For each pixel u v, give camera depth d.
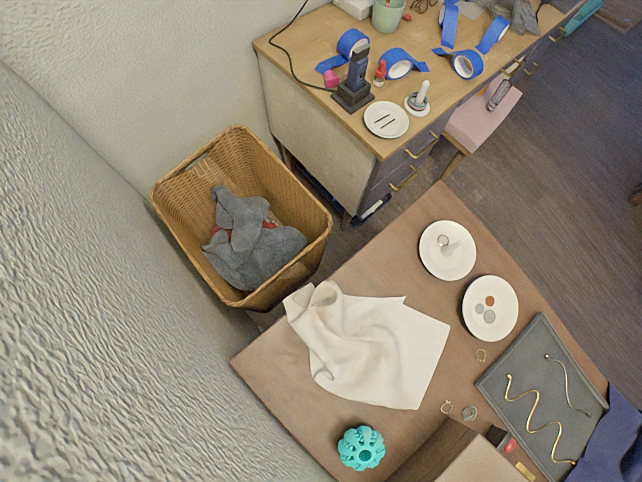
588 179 1.573
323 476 0.445
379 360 0.496
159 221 0.973
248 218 1.099
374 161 0.809
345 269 0.555
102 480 0.125
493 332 0.513
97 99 0.617
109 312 0.275
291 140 1.140
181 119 0.878
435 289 0.547
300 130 1.016
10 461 0.100
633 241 1.477
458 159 1.243
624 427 0.459
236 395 0.434
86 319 0.227
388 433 0.486
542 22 0.884
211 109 0.935
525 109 1.682
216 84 0.864
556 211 1.514
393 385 0.487
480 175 1.555
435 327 0.530
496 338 0.503
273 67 0.851
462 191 1.530
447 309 0.539
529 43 0.850
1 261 0.165
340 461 0.473
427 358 0.516
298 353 0.520
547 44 1.154
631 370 1.294
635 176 1.590
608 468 0.441
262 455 0.333
